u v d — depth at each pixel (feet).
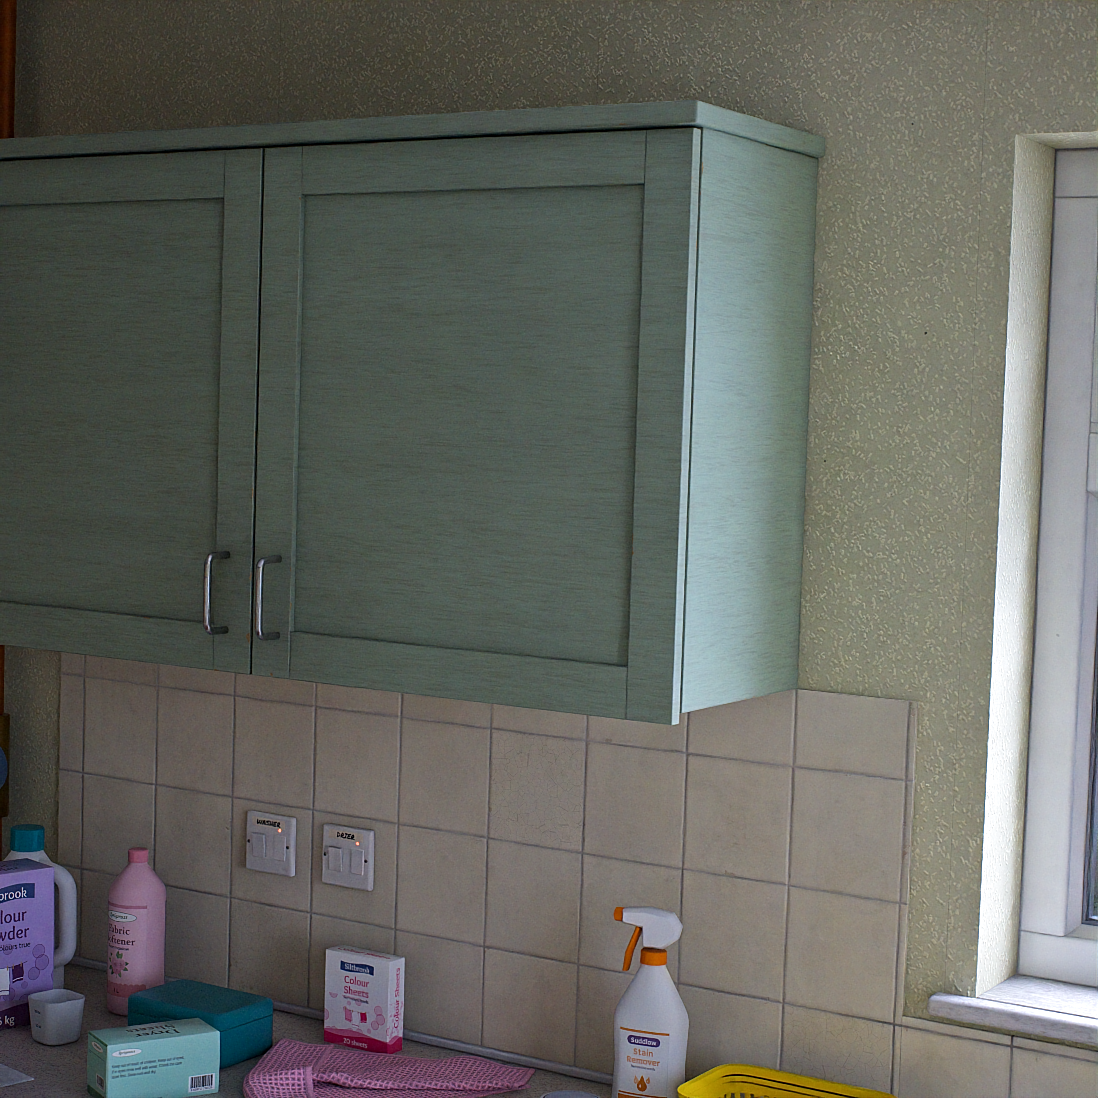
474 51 9.539
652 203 7.895
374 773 9.953
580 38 9.249
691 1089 8.460
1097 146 8.509
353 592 8.720
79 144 9.320
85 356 9.453
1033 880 8.777
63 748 10.999
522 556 8.283
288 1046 9.608
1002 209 8.281
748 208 8.183
